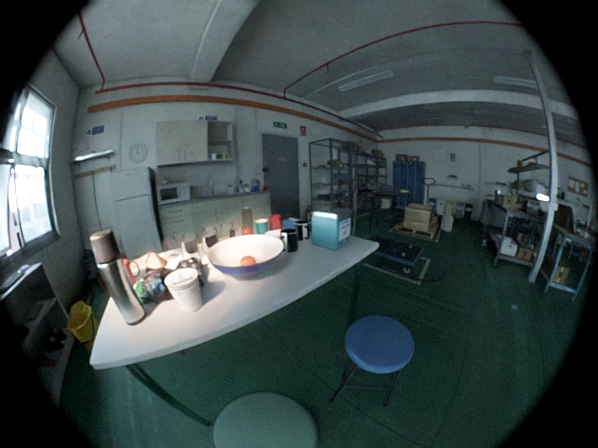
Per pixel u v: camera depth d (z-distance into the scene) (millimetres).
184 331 312
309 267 633
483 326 681
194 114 2220
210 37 1027
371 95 3109
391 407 459
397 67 1836
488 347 495
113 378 386
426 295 1273
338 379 706
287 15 1019
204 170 2585
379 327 610
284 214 3856
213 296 460
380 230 3308
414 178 4951
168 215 1913
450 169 4126
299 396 620
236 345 964
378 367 427
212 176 2698
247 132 2915
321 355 890
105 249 233
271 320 1224
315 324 1168
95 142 1237
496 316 683
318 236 810
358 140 5238
